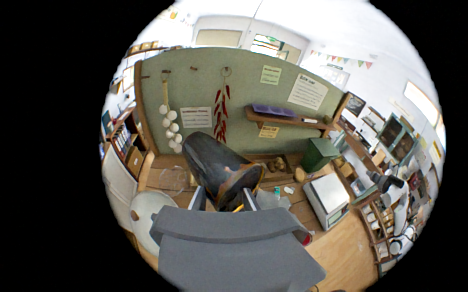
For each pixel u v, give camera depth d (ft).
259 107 1.416
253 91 1.312
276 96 1.464
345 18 1.936
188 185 1.248
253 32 7.558
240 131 1.710
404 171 2.372
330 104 1.851
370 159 4.312
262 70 1.137
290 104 1.628
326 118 1.814
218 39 7.054
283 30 7.957
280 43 9.462
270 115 1.417
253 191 0.568
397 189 0.597
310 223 1.417
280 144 2.243
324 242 3.113
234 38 7.654
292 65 1.172
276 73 1.207
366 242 2.787
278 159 1.961
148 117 0.843
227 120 1.492
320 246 2.950
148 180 0.900
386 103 3.956
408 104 2.251
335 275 1.472
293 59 11.545
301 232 0.187
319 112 1.924
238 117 1.520
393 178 0.719
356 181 5.777
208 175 0.343
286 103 1.596
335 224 1.445
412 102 1.863
